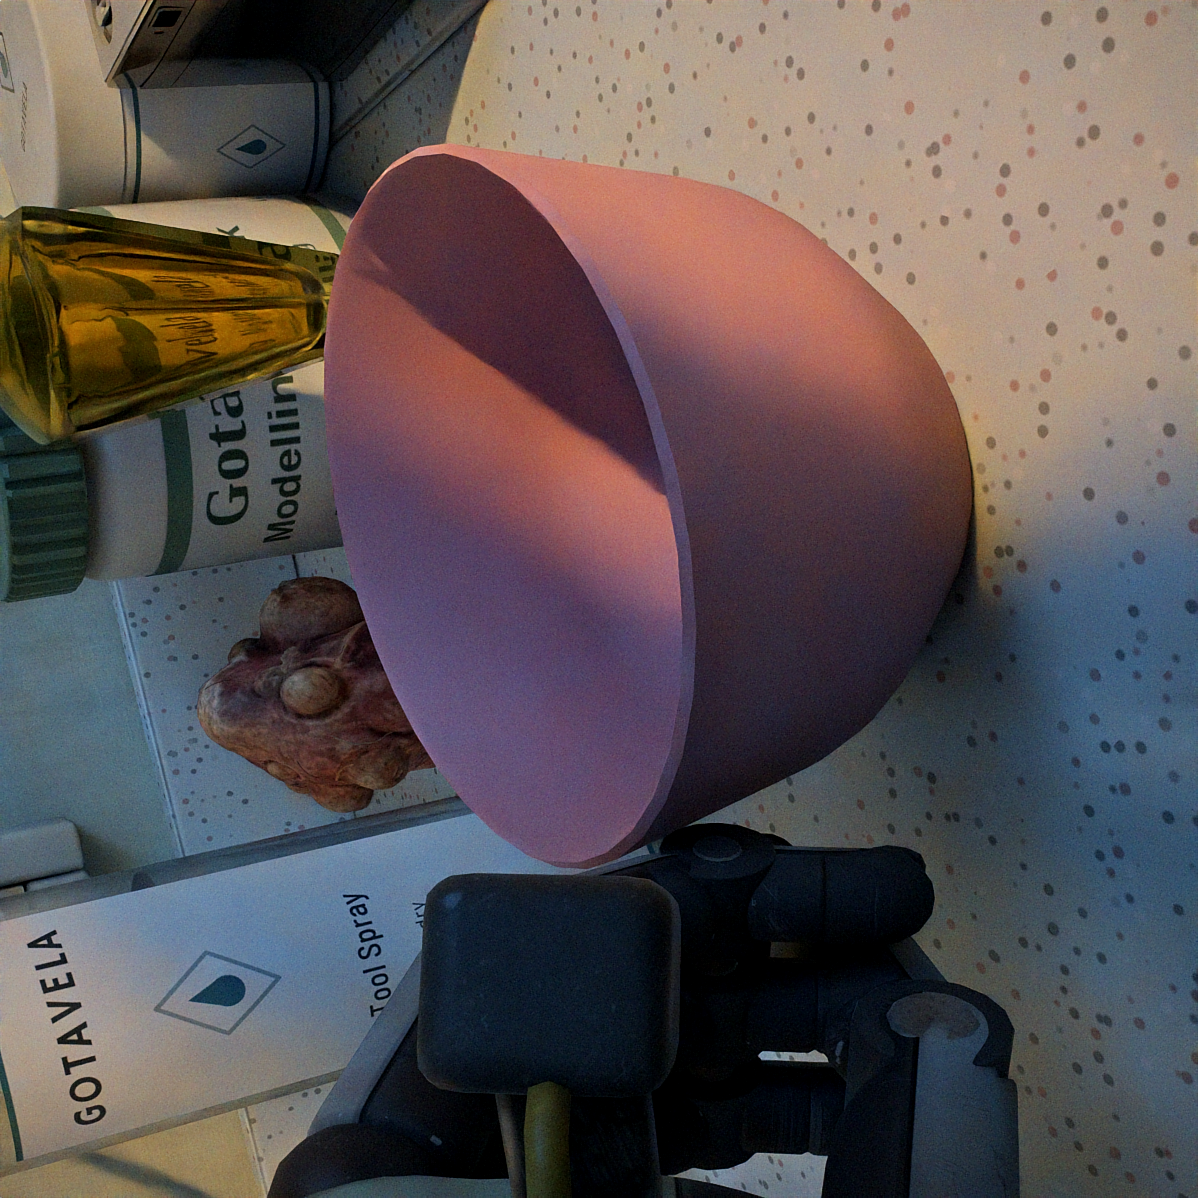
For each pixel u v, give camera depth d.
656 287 0.219
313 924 0.339
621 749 0.303
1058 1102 0.281
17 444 0.391
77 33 0.424
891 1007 0.237
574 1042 0.121
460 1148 0.191
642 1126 0.138
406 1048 0.200
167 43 0.396
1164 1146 0.260
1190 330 0.220
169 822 0.569
